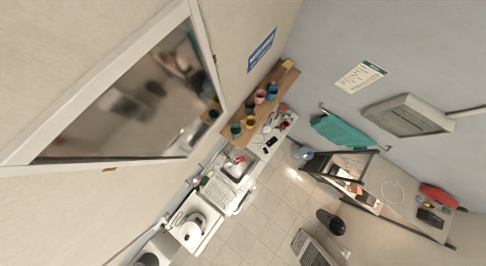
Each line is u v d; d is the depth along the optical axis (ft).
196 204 3.800
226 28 0.879
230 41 1.010
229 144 4.178
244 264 5.703
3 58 0.289
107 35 0.421
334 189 6.410
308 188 6.437
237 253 5.808
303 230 5.798
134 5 0.429
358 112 2.804
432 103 1.824
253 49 1.455
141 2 0.439
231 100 1.941
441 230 2.957
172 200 2.828
